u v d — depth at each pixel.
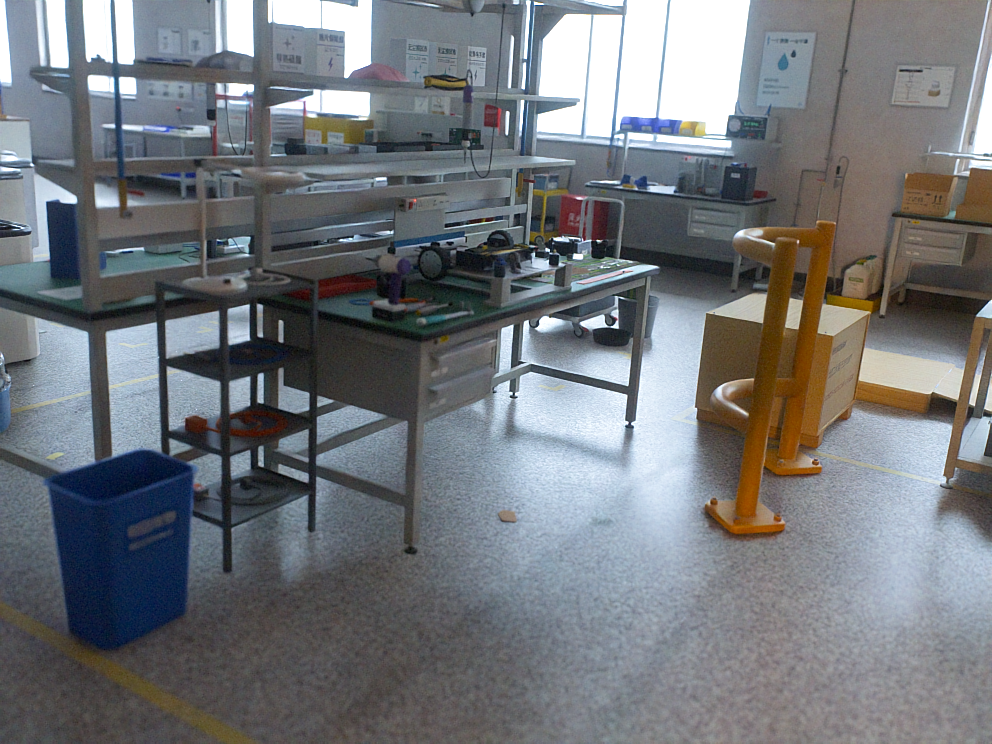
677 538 3.538
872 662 2.830
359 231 3.762
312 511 3.382
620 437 4.541
